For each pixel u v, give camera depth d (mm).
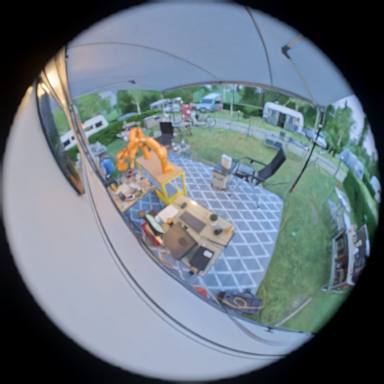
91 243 172
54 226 78
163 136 3195
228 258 1399
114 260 218
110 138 5809
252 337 124
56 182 139
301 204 1873
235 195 2268
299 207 1827
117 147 5286
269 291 901
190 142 4504
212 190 2413
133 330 53
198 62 821
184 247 846
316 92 375
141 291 187
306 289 625
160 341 54
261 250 1393
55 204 106
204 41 380
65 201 154
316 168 2986
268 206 1977
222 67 878
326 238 1078
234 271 1245
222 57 624
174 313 180
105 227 364
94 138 4912
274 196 2145
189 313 233
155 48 467
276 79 707
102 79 794
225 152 3708
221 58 650
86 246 143
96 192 674
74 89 608
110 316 52
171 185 2233
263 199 2119
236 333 165
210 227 1087
